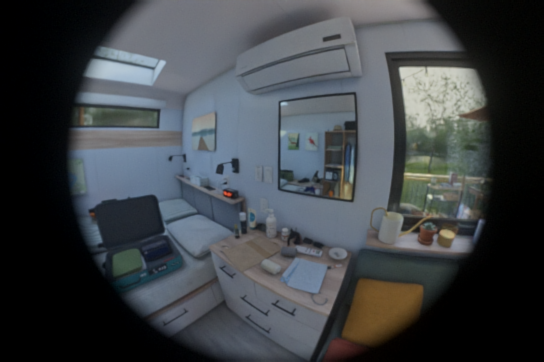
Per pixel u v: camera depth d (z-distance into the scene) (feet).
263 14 1.933
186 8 1.485
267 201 3.454
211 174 4.776
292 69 2.359
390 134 2.009
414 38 1.501
